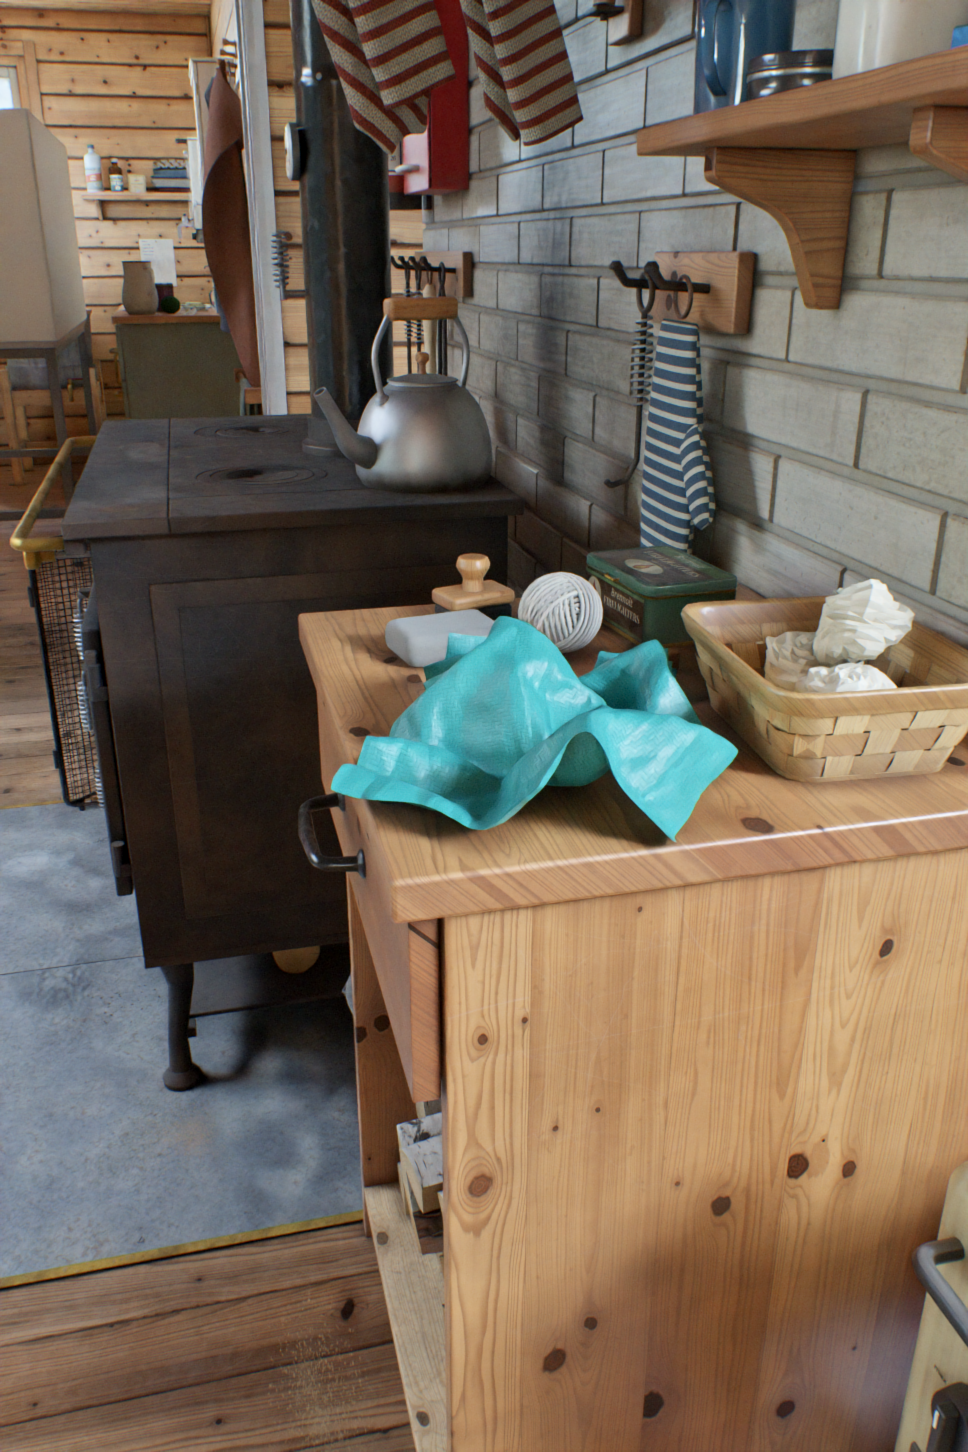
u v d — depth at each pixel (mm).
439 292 2175
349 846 922
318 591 1361
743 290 1089
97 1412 1138
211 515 1284
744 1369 857
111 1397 1152
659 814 656
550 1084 708
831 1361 878
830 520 999
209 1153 1460
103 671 1365
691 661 944
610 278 1454
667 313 1242
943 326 826
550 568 1836
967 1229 630
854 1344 877
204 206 3453
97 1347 1205
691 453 1124
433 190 2121
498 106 1253
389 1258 1216
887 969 741
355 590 1372
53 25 5482
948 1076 792
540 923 662
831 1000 739
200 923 1491
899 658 822
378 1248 1228
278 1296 1263
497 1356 787
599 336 1515
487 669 749
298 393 3506
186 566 1317
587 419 1582
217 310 4396
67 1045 1658
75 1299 1260
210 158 3367
